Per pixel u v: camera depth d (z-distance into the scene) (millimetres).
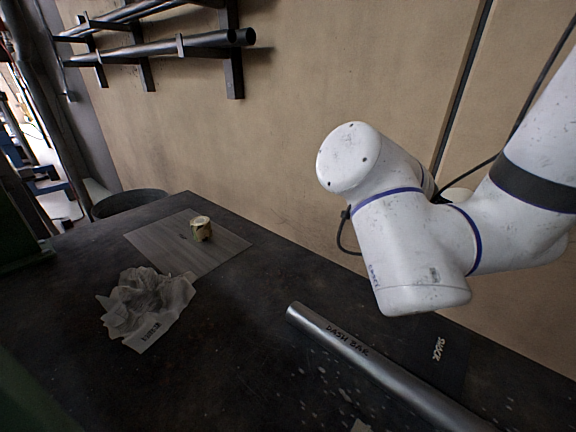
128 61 1249
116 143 2189
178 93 1243
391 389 319
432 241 271
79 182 2157
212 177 1339
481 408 322
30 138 5735
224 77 985
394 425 307
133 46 1056
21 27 1414
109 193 3050
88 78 2020
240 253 602
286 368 367
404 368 361
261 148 1002
